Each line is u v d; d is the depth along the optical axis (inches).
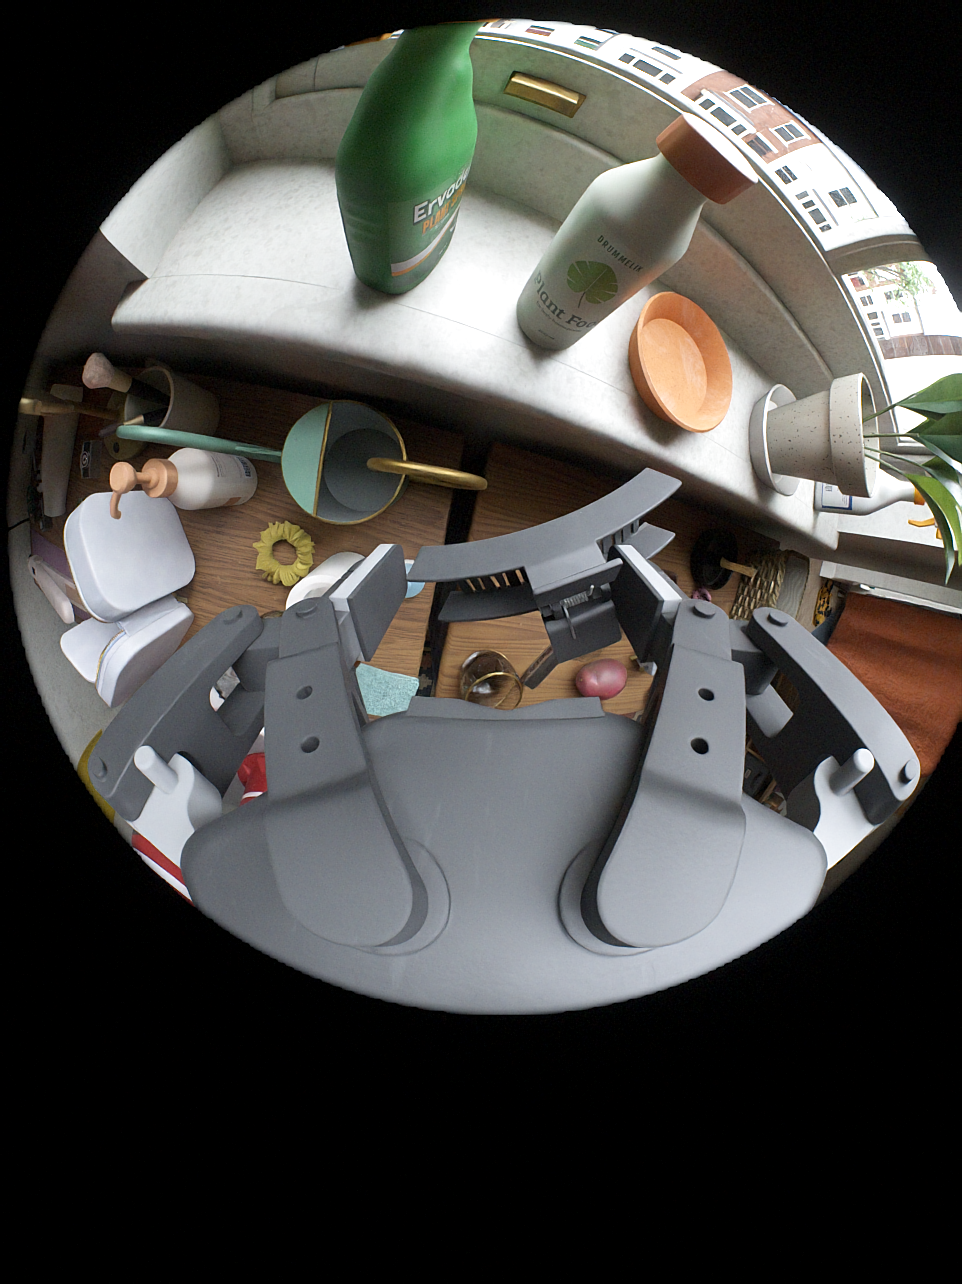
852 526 14.40
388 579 3.48
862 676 15.45
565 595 3.17
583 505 16.71
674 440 8.91
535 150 4.54
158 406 8.35
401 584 3.93
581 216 3.53
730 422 9.83
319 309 5.44
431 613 27.65
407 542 14.28
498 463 14.88
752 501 11.00
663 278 8.03
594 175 4.99
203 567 11.10
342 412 9.50
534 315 6.12
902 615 12.93
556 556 3.60
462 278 6.35
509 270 6.67
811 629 100.30
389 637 14.46
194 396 8.59
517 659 16.50
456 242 6.15
